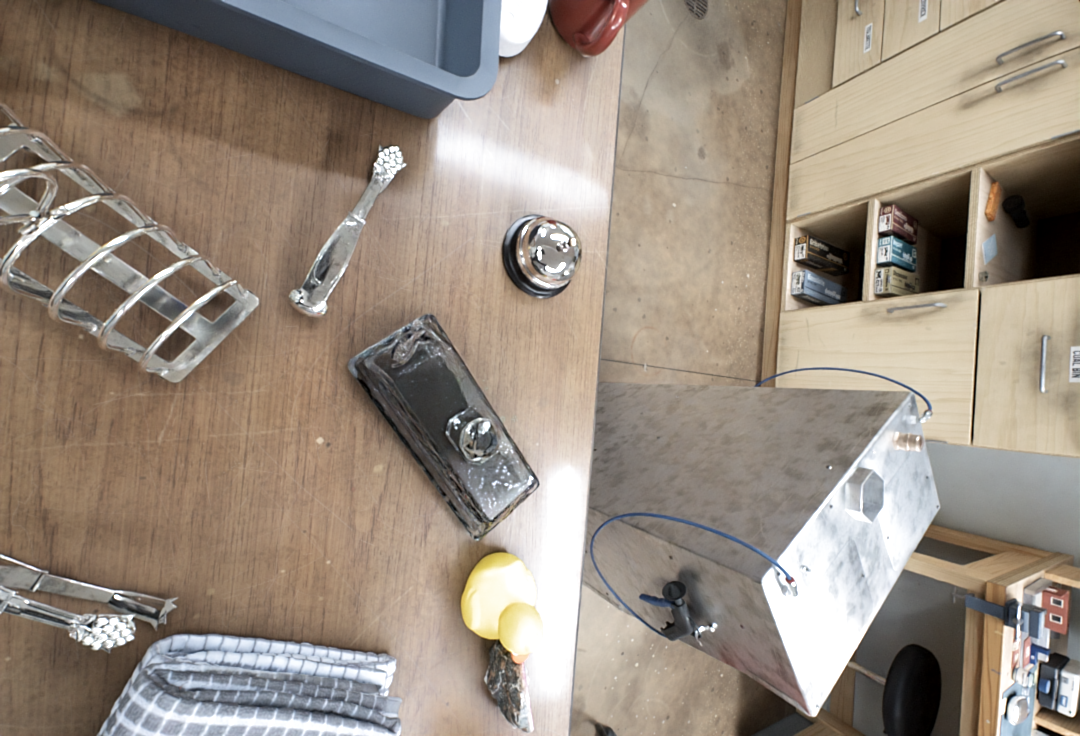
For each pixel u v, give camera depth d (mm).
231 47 306
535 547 449
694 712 1685
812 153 1688
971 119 1294
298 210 336
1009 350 1185
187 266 303
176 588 304
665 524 655
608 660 1463
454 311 401
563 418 464
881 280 1490
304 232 339
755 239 1820
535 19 409
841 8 1644
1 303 260
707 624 651
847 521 590
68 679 278
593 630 1429
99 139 280
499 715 432
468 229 406
